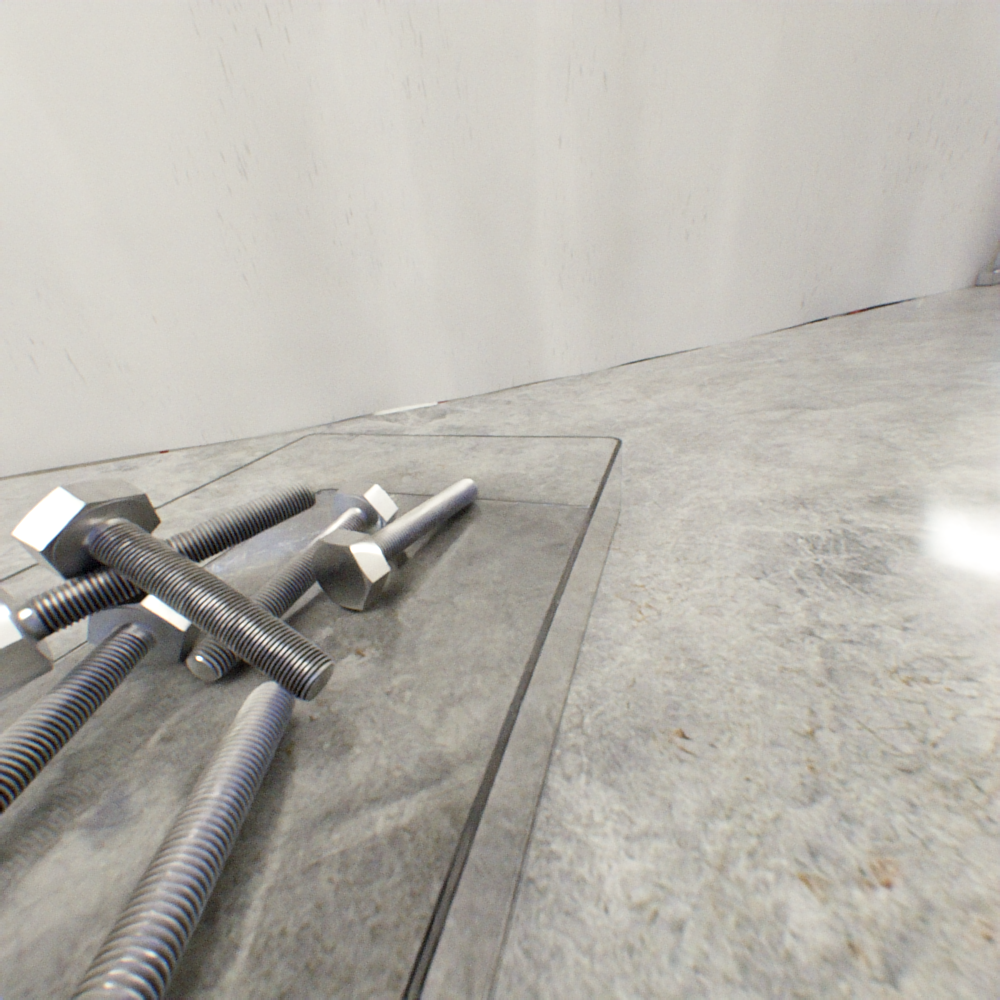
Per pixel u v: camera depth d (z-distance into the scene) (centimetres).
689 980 12.9
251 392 58.3
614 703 19.5
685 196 64.7
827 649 20.9
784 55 61.6
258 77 49.9
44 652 21.0
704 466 37.3
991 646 20.6
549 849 15.4
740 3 58.7
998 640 20.8
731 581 25.1
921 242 77.3
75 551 21.5
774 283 72.4
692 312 70.8
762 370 58.0
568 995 12.9
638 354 71.4
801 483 33.3
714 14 58.5
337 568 25.4
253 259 53.8
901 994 12.6
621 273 65.8
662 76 59.4
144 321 53.9
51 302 52.3
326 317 58.4
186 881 14.0
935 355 53.8
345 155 53.9
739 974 13.0
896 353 56.4
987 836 15.1
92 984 12.2
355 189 55.1
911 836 15.2
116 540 21.4
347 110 52.6
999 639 20.9
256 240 53.4
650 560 27.4
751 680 19.9
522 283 63.0
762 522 29.6
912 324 66.4
